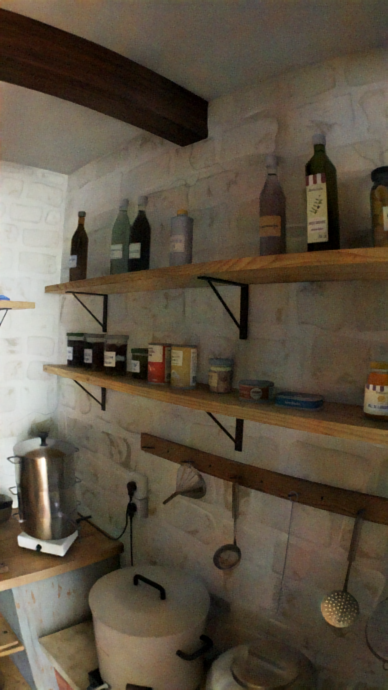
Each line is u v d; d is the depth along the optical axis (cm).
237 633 110.7
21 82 82.4
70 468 142.8
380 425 65.7
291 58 91.6
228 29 81.8
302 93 95.5
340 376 91.1
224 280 102.3
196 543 125.1
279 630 99.3
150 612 93.9
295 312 100.8
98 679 96.5
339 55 85.7
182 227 109.5
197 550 124.0
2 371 170.6
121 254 130.1
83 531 160.3
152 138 141.3
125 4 71.8
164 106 107.1
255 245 108.9
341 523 89.3
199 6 73.2
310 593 93.8
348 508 85.5
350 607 80.1
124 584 106.7
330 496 89.2
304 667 75.3
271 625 101.5
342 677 82.0
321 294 94.8
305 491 94.3
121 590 103.3
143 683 86.6
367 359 86.1
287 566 99.3
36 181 177.0
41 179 178.9
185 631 89.2
